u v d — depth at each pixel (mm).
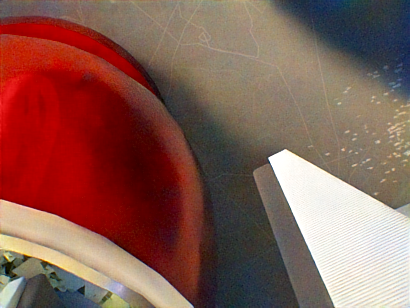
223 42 187
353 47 191
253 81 192
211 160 201
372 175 207
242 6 184
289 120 198
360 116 199
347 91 196
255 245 213
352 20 188
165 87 191
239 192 206
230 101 194
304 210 51
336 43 190
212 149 199
